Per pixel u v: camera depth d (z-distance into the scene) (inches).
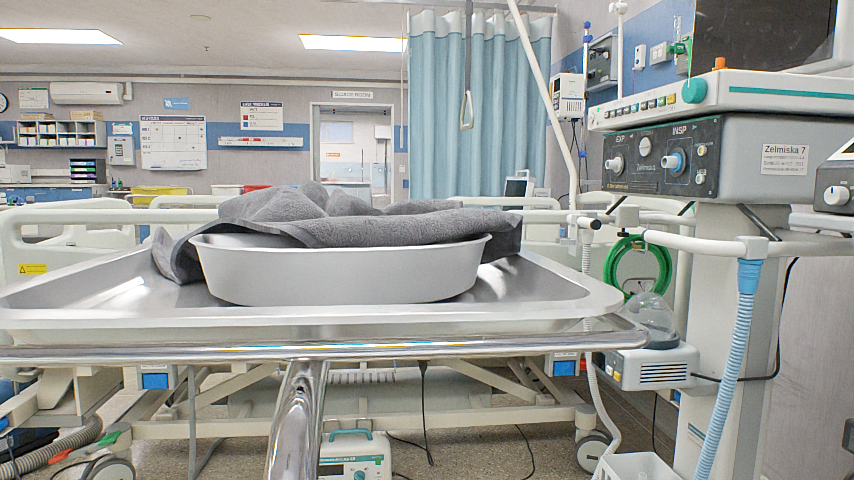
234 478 66.90
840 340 51.37
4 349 7.94
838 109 31.12
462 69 131.87
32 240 175.91
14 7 176.30
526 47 87.84
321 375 9.18
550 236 97.67
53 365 8.04
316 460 7.53
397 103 298.83
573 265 58.75
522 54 127.81
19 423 55.89
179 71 280.80
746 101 30.22
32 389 60.28
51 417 58.44
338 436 64.64
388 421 66.81
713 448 31.85
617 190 44.67
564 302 9.59
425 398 75.07
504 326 9.73
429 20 123.55
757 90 30.18
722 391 30.95
